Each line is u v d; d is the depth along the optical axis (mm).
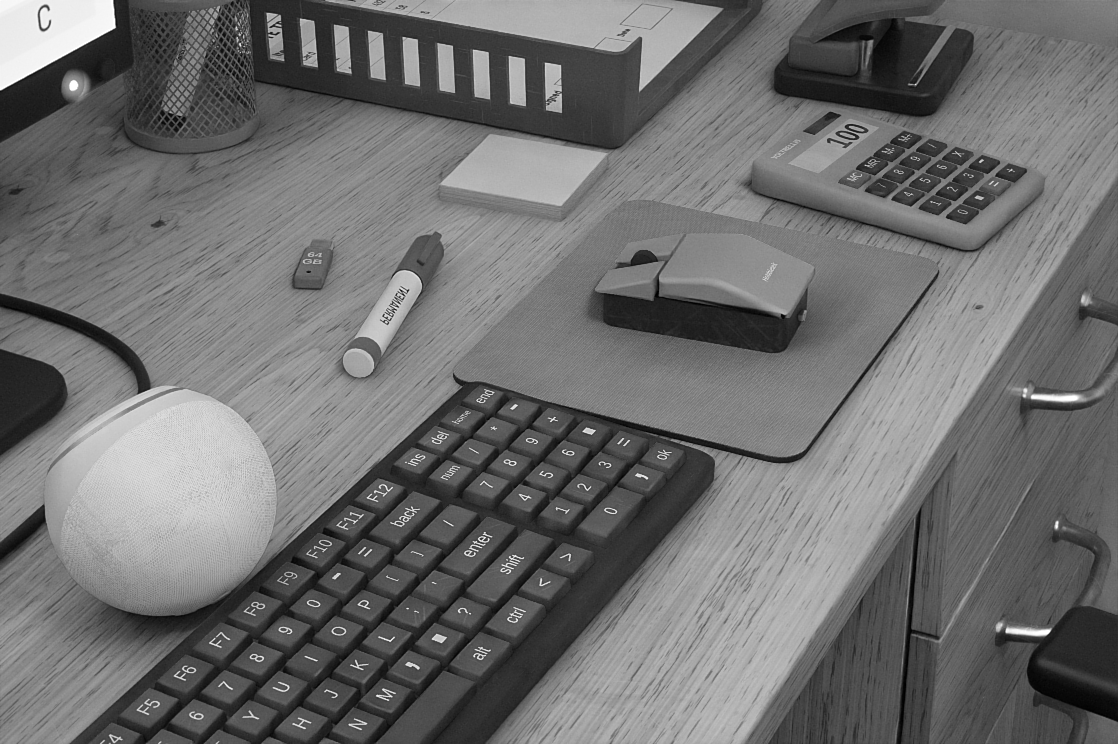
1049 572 1669
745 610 1095
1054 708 1714
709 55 1618
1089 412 1675
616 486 1145
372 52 1627
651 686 1048
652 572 1121
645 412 1234
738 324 1283
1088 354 1627
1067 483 1659
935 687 1424
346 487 1182
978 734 1568
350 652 1040
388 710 1001
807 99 1574
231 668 1022
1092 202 1447
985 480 1424
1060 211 1436
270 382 1267
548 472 1152
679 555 1133
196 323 1321
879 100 1555
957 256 1388
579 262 1373
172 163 1492
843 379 1262
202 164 1491
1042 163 1492
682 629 1083
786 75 1571
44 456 1206
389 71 1547
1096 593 1585
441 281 1362
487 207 1439
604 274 1360
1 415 1216
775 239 1397
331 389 1261
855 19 1539
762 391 1252
